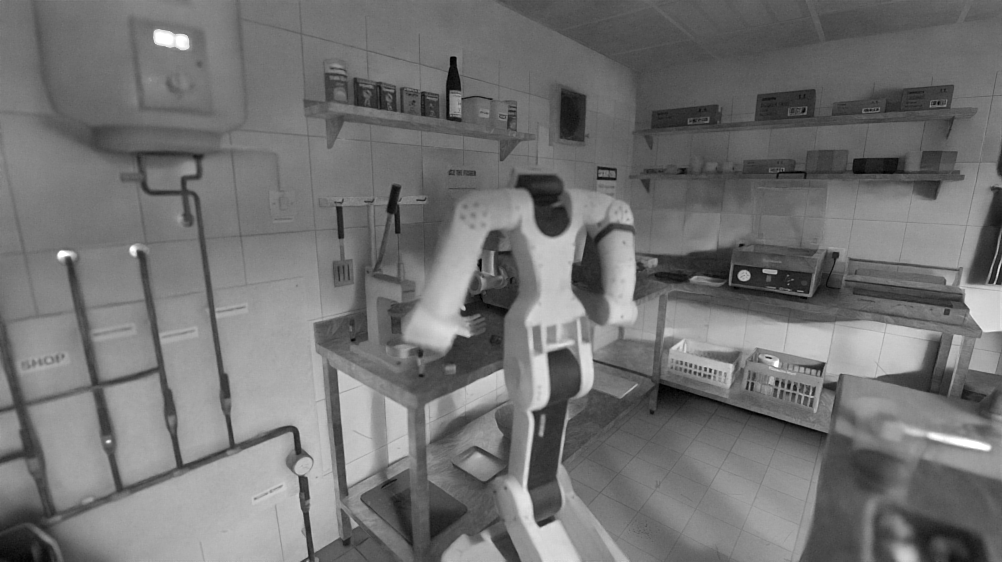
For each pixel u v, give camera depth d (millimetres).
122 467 1193
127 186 1127
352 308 1702
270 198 1400
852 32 2295
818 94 2513
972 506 759
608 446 2488
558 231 1101
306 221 1512
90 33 775
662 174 3121
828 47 2448
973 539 639
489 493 1760
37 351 1026
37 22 795
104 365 1133
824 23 2189
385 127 1692
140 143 896
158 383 1234
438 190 1942
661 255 3299
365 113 1436
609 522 1910
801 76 2558
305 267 1534
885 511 715
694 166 2962
